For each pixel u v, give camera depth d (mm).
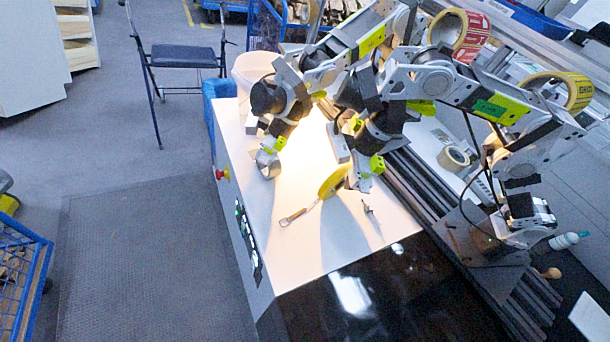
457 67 358
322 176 713
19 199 1348
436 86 327
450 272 616
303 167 716
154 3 3270
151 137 1854
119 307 1159
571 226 765
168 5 3335
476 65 946
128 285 1226
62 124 1726
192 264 1365
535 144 359
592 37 632
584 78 426
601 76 432
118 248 1318
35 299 914
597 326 618
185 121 2047
